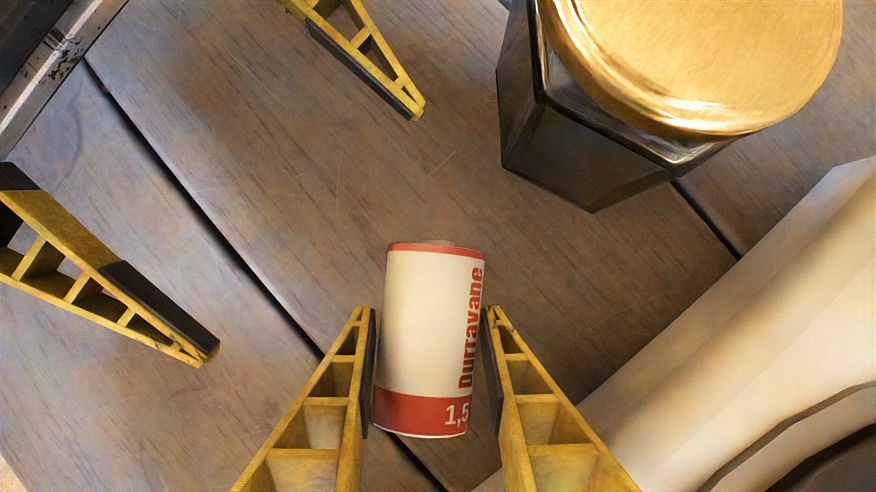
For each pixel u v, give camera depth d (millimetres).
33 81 106
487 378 123
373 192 187
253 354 186
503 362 114
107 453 186
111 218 189
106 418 186
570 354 183
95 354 188
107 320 113
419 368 117
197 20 192
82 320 188
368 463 183
